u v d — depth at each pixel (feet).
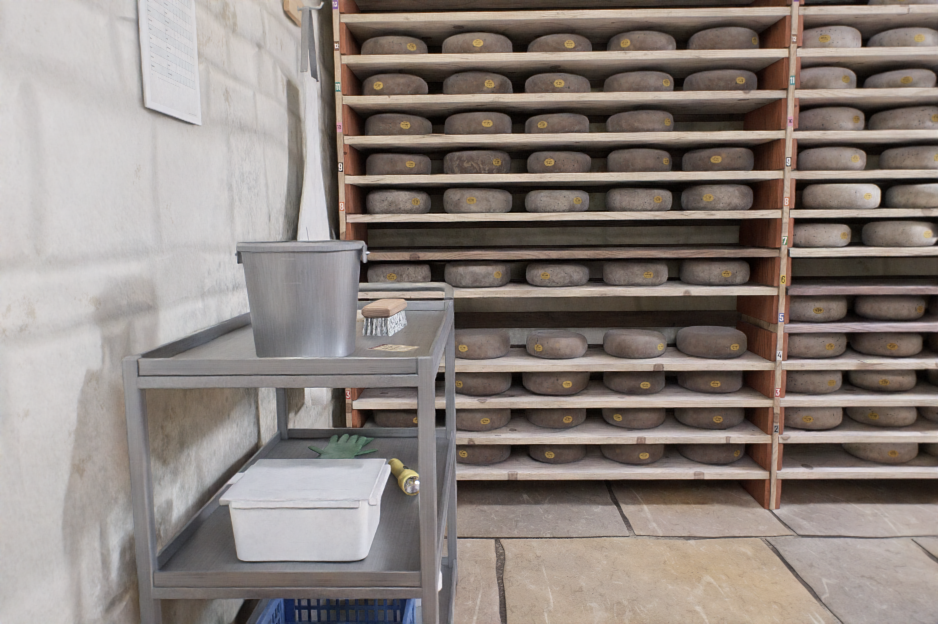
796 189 9.770
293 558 3.887
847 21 8.632
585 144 8.957
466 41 8.605
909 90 8.415
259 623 4.681
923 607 6.767
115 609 3.724
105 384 3.660
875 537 8.310
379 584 3.613
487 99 8.517
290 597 3.628
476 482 10.156
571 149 9.551
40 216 3.137
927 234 8.707
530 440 9.047
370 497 3.815
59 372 3.276
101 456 3.607
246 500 3.824
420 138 8.590
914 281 9.412
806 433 9.084
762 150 9.058
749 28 8.901
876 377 9.211
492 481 10.187
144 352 3.677
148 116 4.151
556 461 9.347
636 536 8.411
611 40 8.868
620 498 9.514
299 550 3.877
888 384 9.161
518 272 10.090
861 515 8.883
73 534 3.349
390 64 8.585
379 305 4.718
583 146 9.190
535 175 8.622
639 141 8.686
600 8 9.513
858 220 9.808
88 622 3.471
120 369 3.811
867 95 8.431
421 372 3.462
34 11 3.102
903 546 8.032
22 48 3.021
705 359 9.131
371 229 10.057
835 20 8.583
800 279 9.926
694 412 9.277
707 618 6.617
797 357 9.201
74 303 3.399
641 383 9.135
